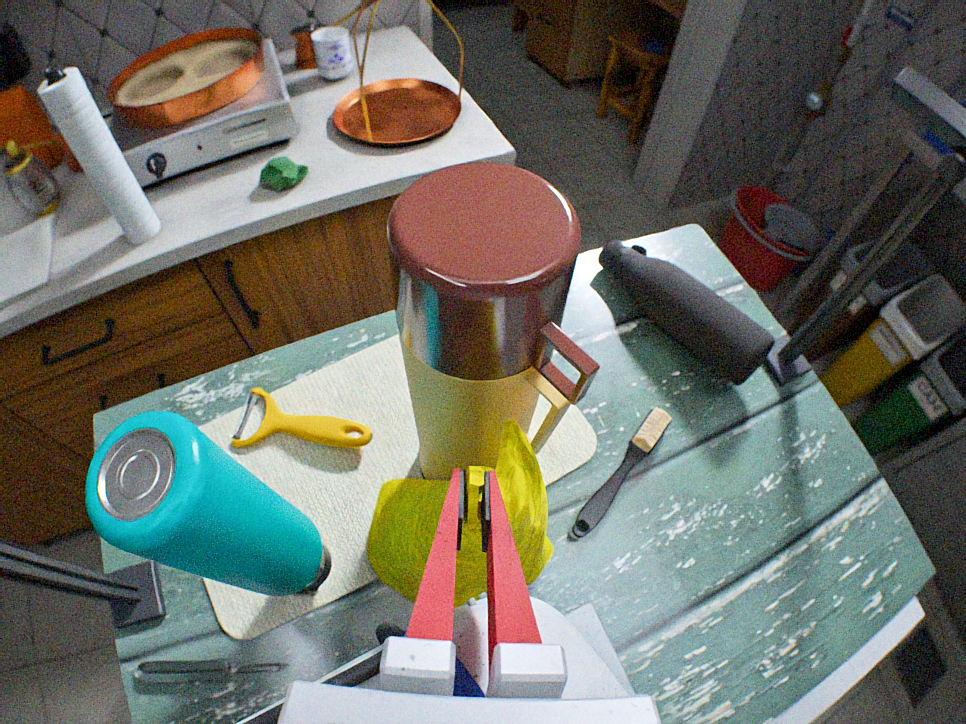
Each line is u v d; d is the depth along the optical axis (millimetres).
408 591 378
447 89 775
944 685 1011
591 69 2389
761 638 419
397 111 756
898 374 1597
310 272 775
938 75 1105
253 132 660
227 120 626
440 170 236
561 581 452
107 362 723
